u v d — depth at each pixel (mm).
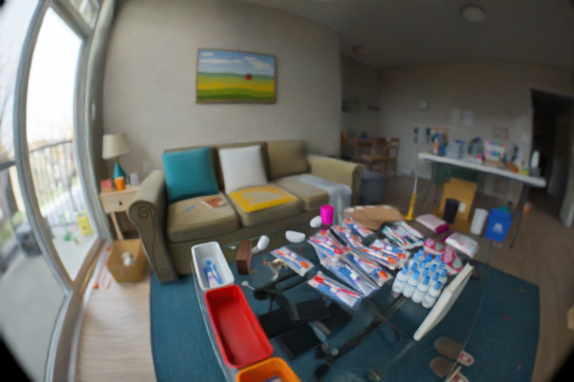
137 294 803
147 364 394
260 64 1940
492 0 590
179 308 796
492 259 919
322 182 1824
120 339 451
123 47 1114
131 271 874
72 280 517
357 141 3059
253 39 1836
